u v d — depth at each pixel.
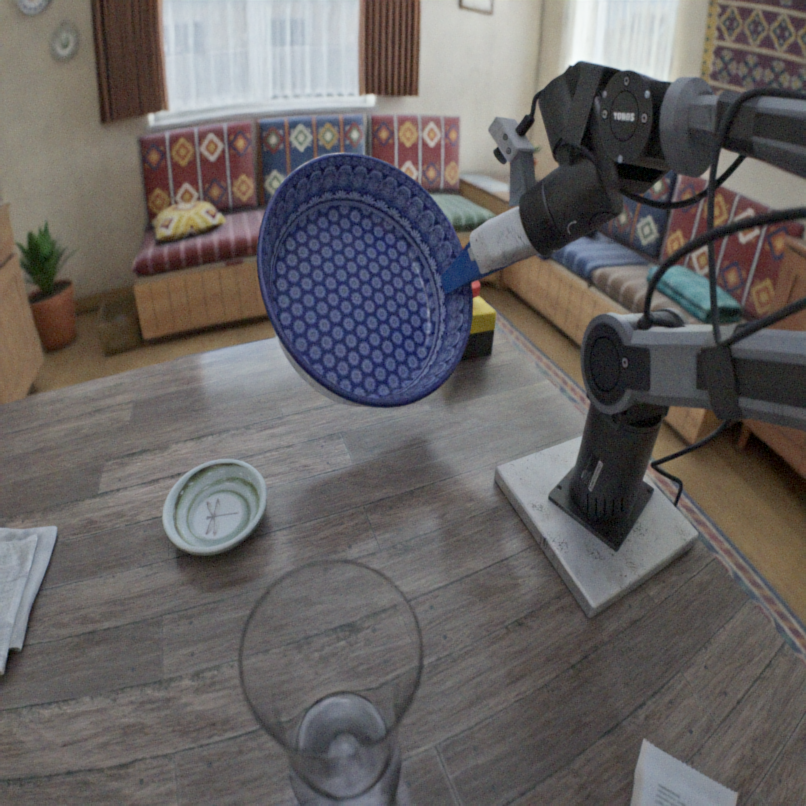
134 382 0.535
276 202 0.404
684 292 1.725
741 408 0.221
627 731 0.253
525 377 0.579
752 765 0.219
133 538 0.353
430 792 0.231
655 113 0.246
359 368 0.462
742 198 1.716
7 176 1.967
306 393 0.531
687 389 0.256
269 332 2.341
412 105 2.872
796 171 1.500
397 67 2.645
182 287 2.130
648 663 0.288
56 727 0.224
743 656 0.282
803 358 0.177
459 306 0.480
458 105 2.992
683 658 0.288
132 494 0.391
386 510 0.400
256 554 0.355
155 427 0.469
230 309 2.291
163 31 2.014
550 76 2.966
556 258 2.351
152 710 0.250
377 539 0.375
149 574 0.329
